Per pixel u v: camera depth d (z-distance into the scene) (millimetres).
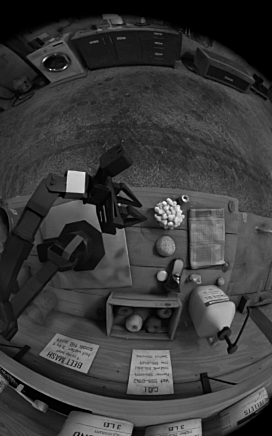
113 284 588
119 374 348
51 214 602
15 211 598
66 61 775
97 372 356
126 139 1297
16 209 667
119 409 109
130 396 253
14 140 1603
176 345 458
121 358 424
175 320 474
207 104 933
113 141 1331
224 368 256
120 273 573
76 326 606
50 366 354
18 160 1629
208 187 1191
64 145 1451
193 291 517
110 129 1310
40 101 1401
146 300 531
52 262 418
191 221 482
